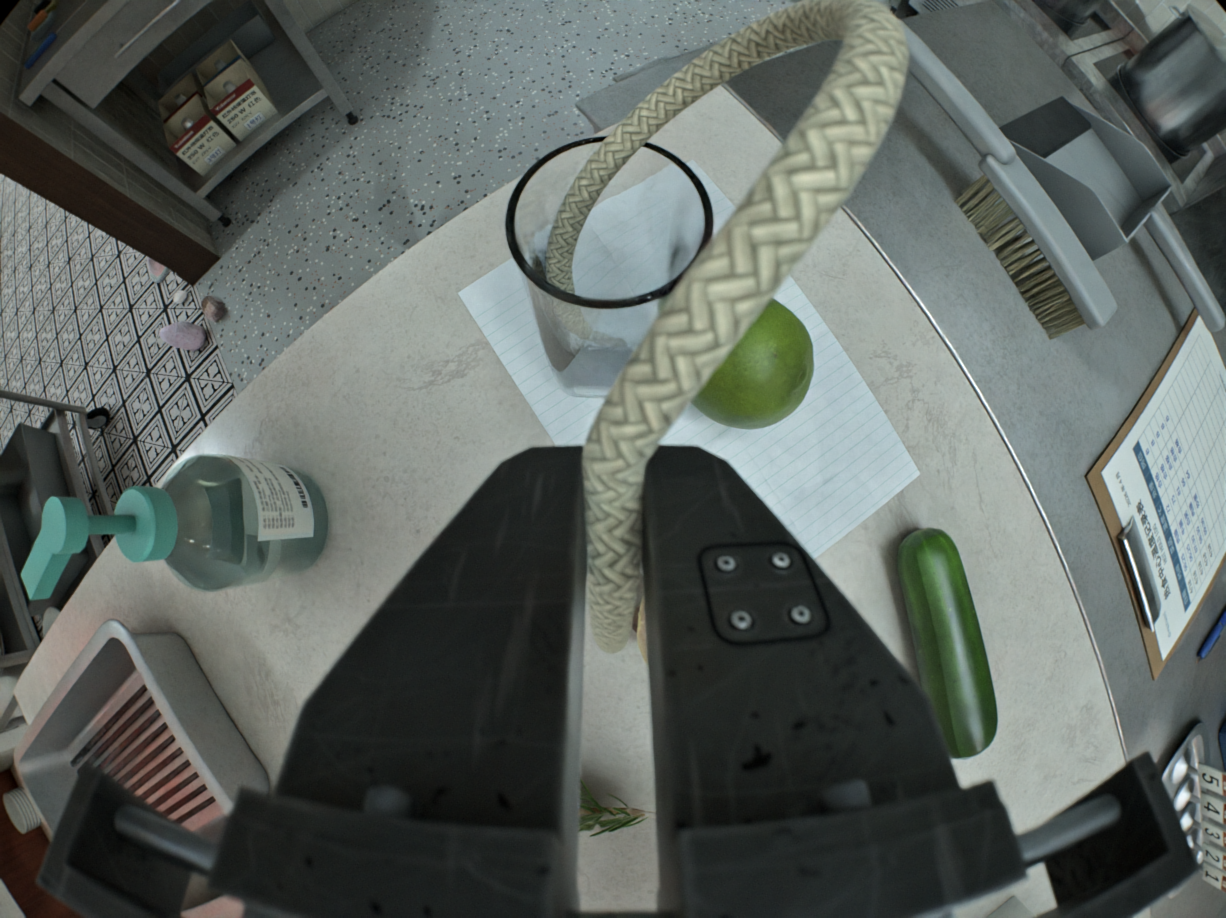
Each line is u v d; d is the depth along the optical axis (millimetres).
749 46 103
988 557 300
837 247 311
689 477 93
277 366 307
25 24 401
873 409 305
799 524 301
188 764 284
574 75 1265
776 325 233
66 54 420
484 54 1272
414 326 308
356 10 1295
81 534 130
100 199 742
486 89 1263
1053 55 877
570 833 54
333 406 306
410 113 1260
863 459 303
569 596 72
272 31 1081
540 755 53
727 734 55
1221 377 304
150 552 168
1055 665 296
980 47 325
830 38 81
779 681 60
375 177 1248
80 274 1247
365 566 301
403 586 73
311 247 1238
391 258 1234
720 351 68
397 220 1240
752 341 231
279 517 243
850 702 57
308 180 1251
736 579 74
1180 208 802
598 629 130
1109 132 301
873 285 310
